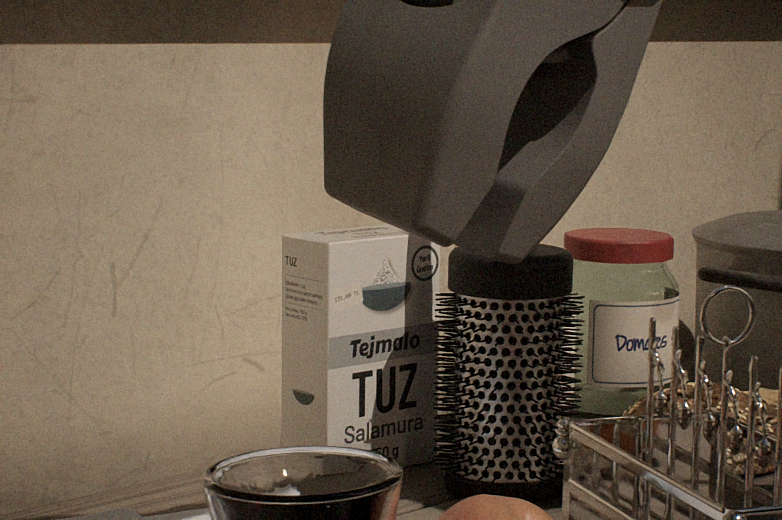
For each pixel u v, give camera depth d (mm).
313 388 955
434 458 1005
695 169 1339
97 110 934
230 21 992
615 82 555
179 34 967
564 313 924
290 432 976
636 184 1287
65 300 933
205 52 982
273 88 1021
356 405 960
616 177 1268
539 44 533
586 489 787
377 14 565
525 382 916
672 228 1326
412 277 976
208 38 982
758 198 1406
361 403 962
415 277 978
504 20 523
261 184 1023
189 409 1003
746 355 1158
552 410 928
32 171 909
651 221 1305
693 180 1338
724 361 739
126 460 975
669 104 1305
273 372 1047
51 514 892
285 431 980
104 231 946
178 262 985
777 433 699
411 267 975
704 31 1326
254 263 1026
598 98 553
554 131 560
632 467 741
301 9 1030
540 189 555
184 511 858
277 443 1056
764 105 1397
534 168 557
